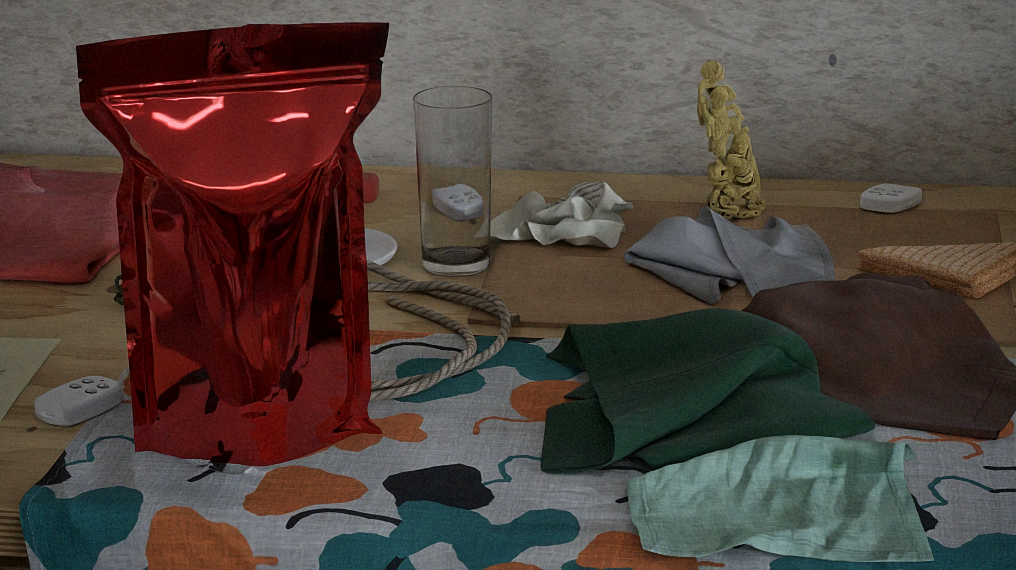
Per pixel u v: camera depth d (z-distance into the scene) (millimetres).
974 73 2043
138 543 1461
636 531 1433
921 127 2068
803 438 1498
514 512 1462
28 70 2170
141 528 1460
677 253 1851
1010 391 1623
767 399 1576
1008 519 1445
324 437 1553
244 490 1497
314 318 1506
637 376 1627
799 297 1699
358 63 1486
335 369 1540
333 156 1482
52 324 1777
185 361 1506
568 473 1514
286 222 1475
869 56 2051
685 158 2110
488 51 2099
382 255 1899
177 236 1470
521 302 1797
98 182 2090
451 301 1813
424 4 2092
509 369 1680
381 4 2098
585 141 2117
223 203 1463
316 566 1432
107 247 1895
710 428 1546
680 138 2103
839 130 2079
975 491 1483
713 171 1964
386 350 1718
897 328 1673
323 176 1476
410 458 1539
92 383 1629
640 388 1589
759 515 1451
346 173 1512
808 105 2075
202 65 1463
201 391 1509
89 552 1469
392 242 1907
